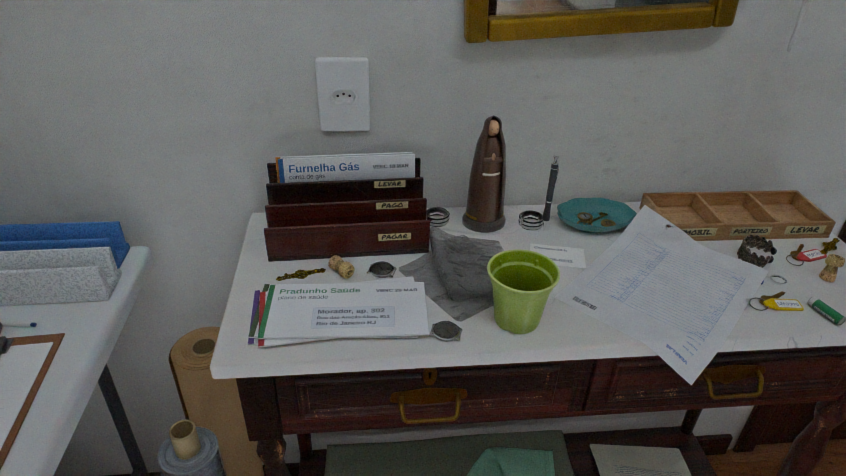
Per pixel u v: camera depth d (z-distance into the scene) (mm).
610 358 832
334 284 857
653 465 1351
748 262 937
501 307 779
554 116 1017
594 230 988
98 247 931
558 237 995
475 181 962
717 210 1071
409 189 974
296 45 911
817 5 953
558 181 1090
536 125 1023
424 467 1312
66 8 851
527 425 1471
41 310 903
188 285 1140
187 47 897
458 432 1461
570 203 1050
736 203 1086
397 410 844
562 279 899
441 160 1043
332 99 954
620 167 1086
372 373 804
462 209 1062
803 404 1534
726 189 1135
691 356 788
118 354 1219
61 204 1021
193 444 914
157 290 1139
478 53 944
